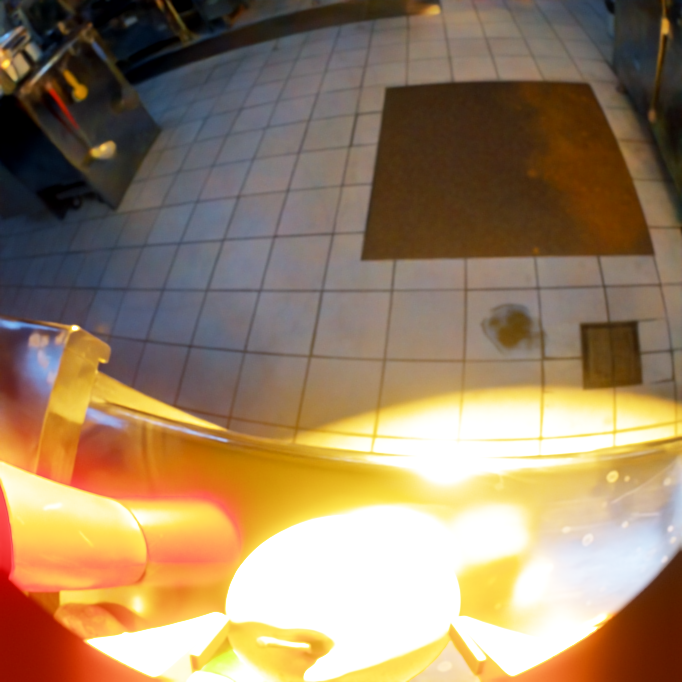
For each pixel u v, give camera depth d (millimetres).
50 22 2805
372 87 1827
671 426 737
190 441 198
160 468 193
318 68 2073
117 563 140
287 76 2120
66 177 1734
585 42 1645
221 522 169
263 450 186
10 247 2292
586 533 118
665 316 899
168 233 1697
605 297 1007
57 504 128
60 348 266
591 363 937
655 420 770
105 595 151
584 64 1547
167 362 1343
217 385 1241
